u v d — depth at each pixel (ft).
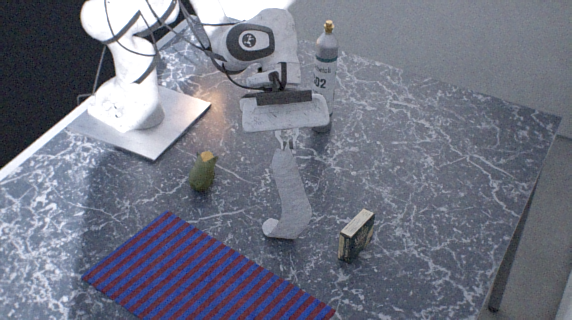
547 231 10.942
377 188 7.228
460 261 6.599
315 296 6.264
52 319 6.003
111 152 7.463
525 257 10.563
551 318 9.815
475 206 7.099
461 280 6.444
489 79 12.563
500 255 6.666
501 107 8.222
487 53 12.328
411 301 6.262
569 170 11.921
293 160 6.284
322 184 7.241
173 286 6.268
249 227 6.801
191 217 6.864
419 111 8.119
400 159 7.544
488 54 12.330
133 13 6.967
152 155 7.383
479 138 7.826
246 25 6.091
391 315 6.151
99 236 6.657
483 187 7.292
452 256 6.637
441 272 6.500
